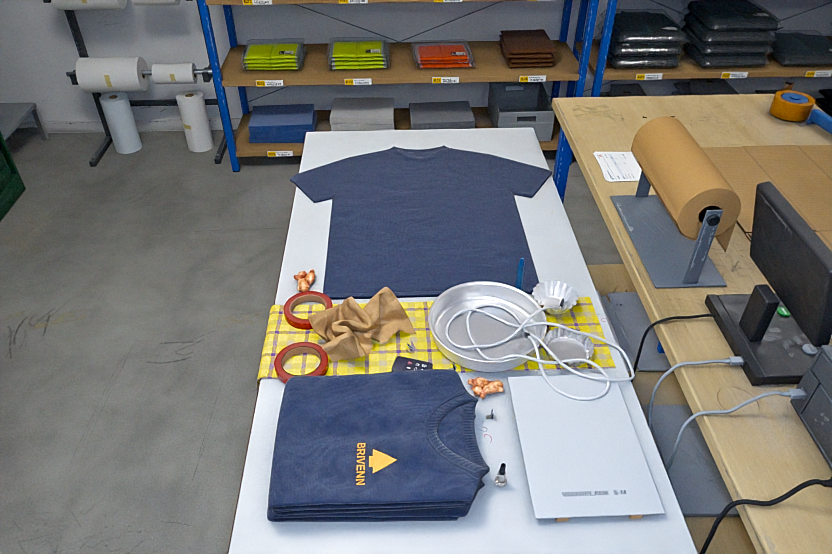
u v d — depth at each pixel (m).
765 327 1.177
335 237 1.647
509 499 1.089
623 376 1.297
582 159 1.758
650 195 1.612
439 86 3.724
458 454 1.102
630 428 1.182
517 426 1.186
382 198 1.786
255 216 3.141
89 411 2.238
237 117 3.793
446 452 1.101
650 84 3.770
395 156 1.963
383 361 1.327
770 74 3.235
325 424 1.144
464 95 3.765
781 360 1.164
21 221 3.109
